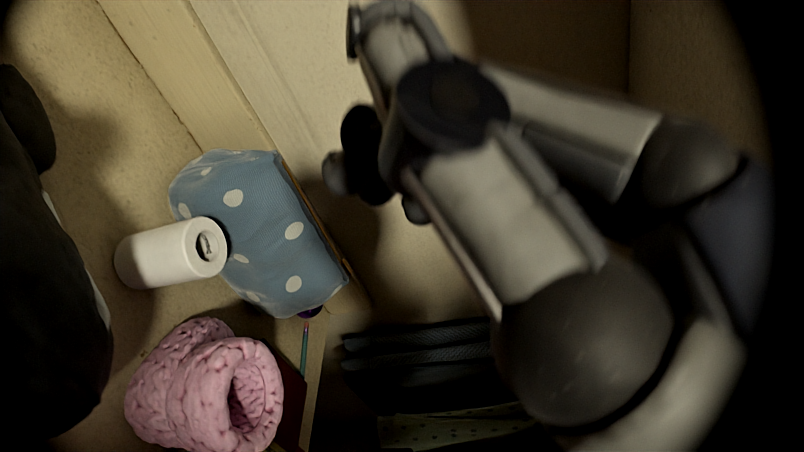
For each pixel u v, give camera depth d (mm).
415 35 56
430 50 54
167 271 239
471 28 289
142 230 285
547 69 306
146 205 294
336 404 912
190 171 315
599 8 268
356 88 332
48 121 198
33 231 135
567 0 267
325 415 985
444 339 551
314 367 495
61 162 229
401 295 553
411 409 697
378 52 58
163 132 328
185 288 315
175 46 299
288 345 448
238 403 259
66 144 234
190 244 238
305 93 339
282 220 323
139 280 250
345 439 975
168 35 293
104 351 162
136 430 225
